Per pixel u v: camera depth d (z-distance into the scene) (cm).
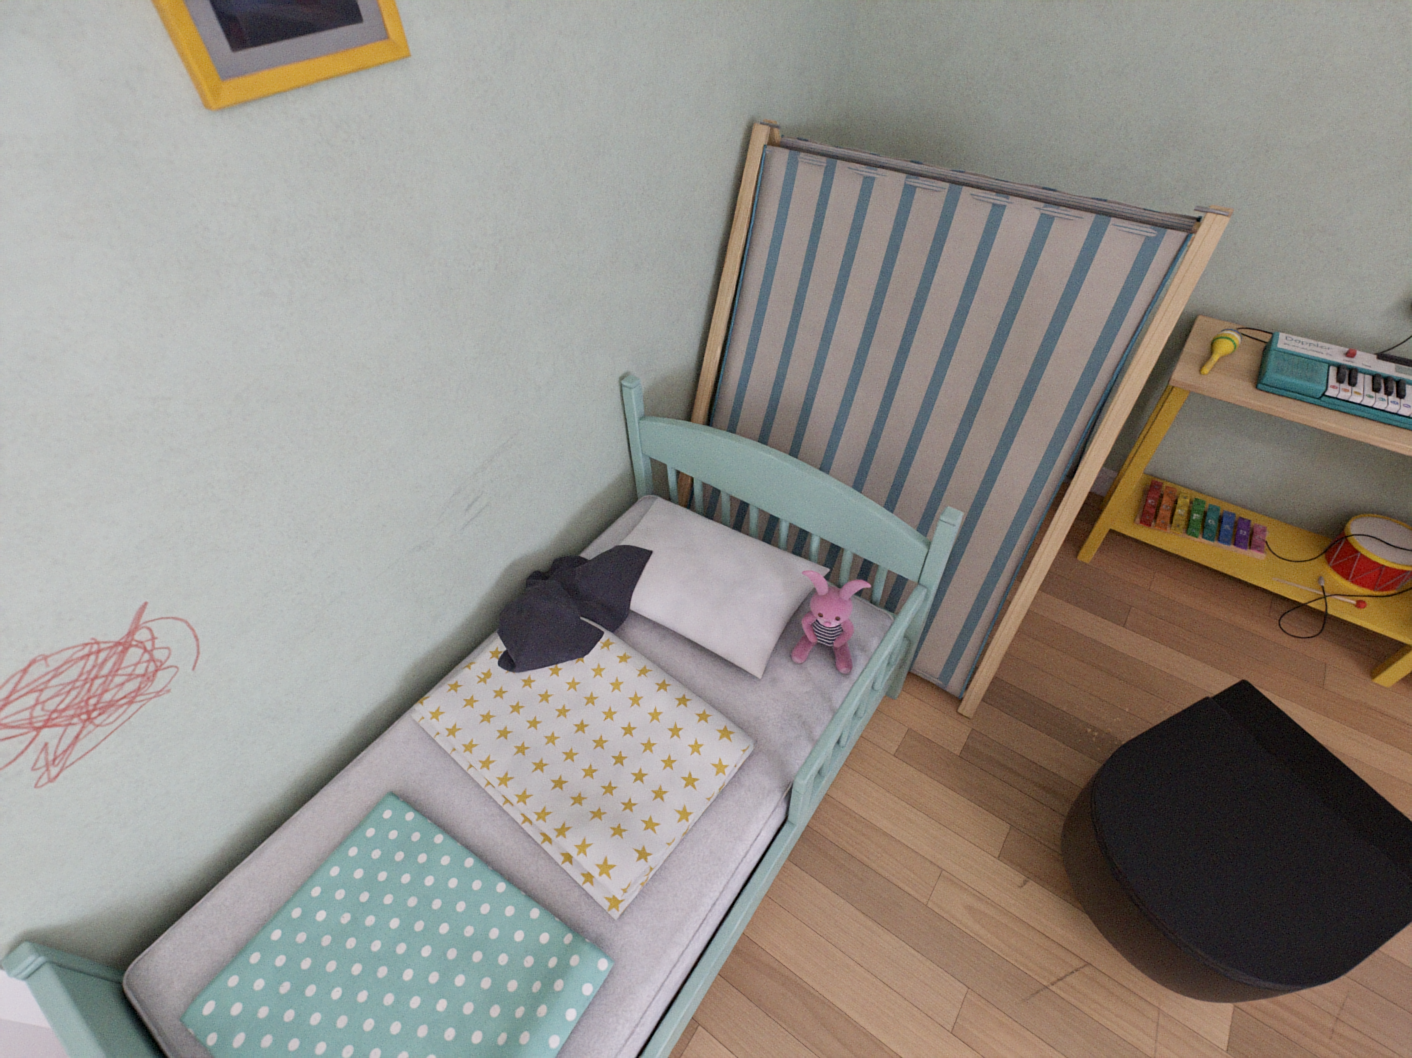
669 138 134.9
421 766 122.9
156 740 99.3
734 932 110.9
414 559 125.7
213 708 104.7
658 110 129.3
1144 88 147.6
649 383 164.1
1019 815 146.1
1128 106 151.0
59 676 85.3
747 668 130.2
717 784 117.3
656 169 135.5
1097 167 161.2
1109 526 181.6
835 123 185.3
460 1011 95.7
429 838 111.6
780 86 157.8
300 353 93.2
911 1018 122.4
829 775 128.2
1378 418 135.4
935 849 141.9
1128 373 124.7
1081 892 113.7
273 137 80.2
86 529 81.1
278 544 102.2
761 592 137.5
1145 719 160.4
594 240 129.6
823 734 113.2
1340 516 176.4
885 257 143.8
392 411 108.9
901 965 128.0
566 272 127.2
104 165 69.3
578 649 132.3
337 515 108.5
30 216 66.4
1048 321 130.3
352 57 81.7
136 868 105.2
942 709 163.5
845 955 129.3
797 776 108.5
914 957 128.8
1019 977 126.2
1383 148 132.3
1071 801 147.9
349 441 104.8
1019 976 126.3
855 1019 122.5
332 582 113.0
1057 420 134.9
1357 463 167.0
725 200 158.7
